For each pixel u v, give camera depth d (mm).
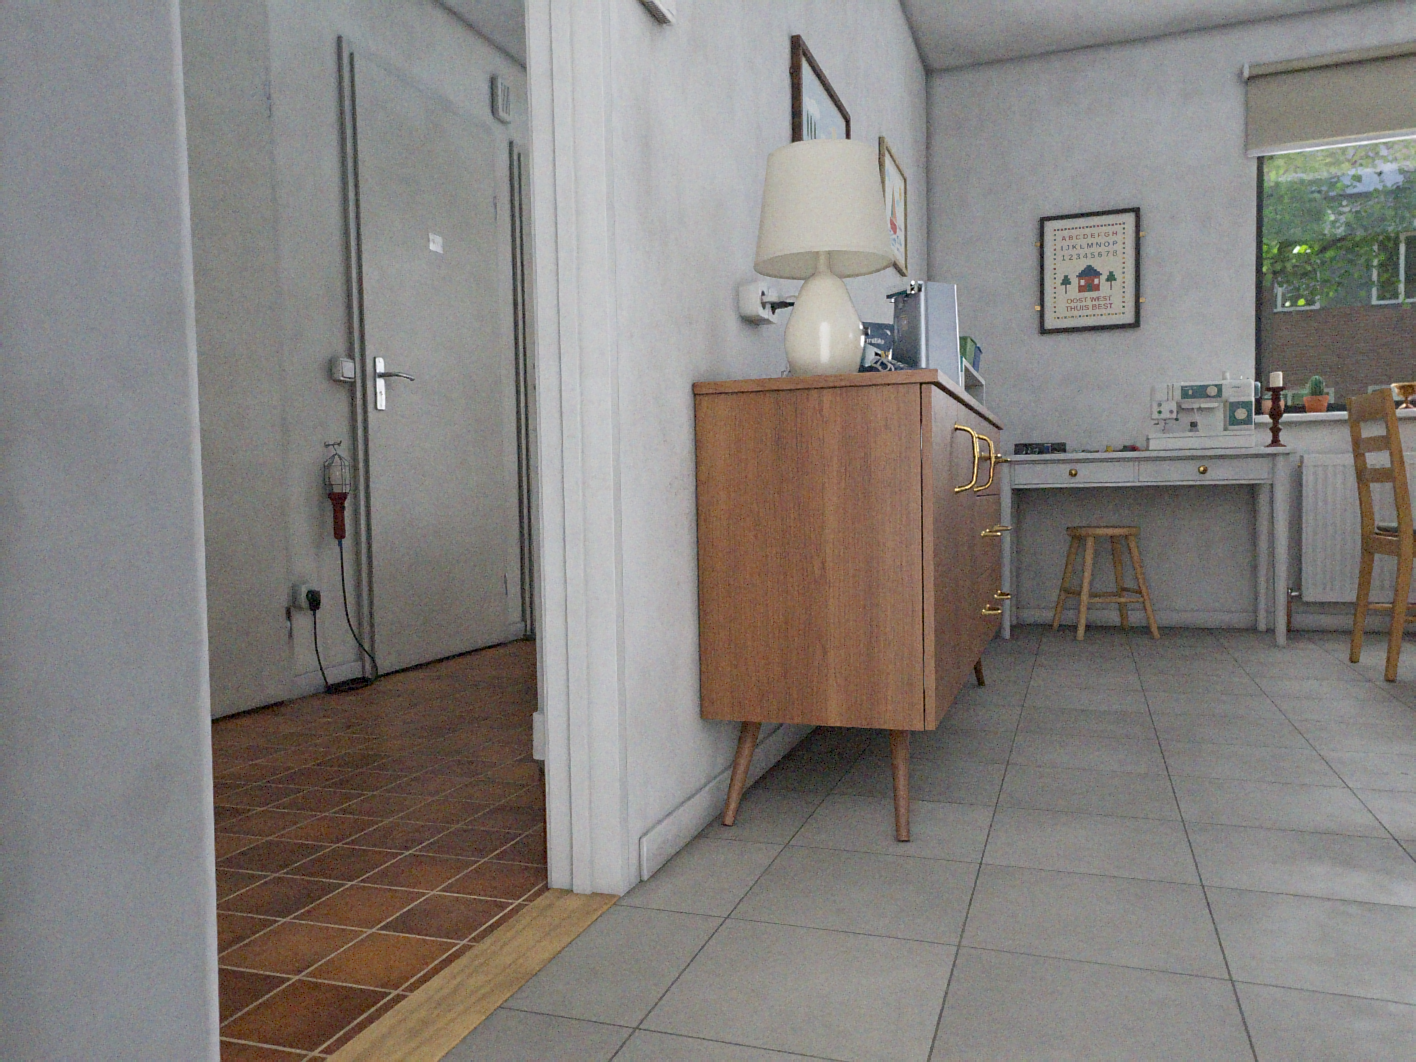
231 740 2767
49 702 560
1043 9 4267
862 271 2087
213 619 2986
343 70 3553
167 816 630
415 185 3897
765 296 2207
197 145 2949
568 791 1650
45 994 559
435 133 4021
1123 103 4609
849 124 3144
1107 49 4621
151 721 619
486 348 4349
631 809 1666
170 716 632
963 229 4845
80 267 578
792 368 1980
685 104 1910
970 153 4821
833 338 1924
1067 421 4736
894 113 4042
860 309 3414
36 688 553
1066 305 4706
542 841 1900
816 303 1940
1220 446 4180
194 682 649
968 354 3823
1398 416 4289
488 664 3934
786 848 1837
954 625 2102
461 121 4190
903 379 1805
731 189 2158
